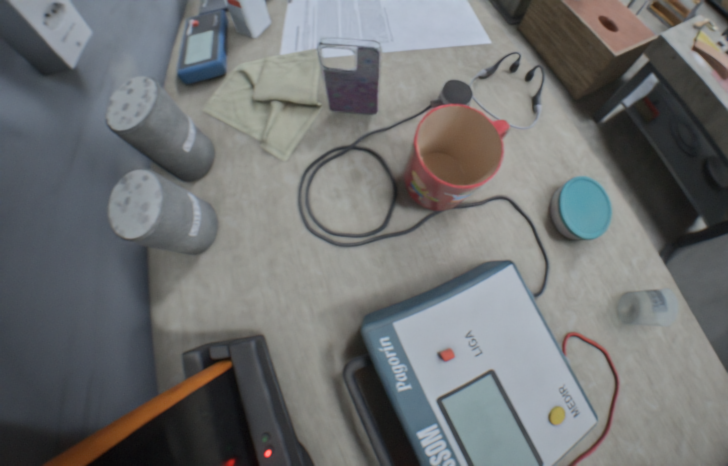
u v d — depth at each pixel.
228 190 0.283
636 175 1.280
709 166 1.059
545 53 1.794
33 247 0.074
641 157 1.371
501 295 0.203
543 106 0.473
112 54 0.239
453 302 0.196
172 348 0.133
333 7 0.563
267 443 0.088
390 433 0.129
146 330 0.135
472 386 0.139
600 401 0.150
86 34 0.164
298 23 0.514
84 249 0.117
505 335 0.175
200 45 0.380
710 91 0.836
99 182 0.168
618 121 1.549
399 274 0.262
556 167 0.390
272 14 0.519
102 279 0.120
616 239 0.310
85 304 0.092
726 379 0.133
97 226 0.143
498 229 0.315
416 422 0.112
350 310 0.223
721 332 0.321
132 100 0.191
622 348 0.195
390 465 0.091
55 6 0.127
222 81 0.391
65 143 0.137
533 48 1.898
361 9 0.573
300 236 0.270
